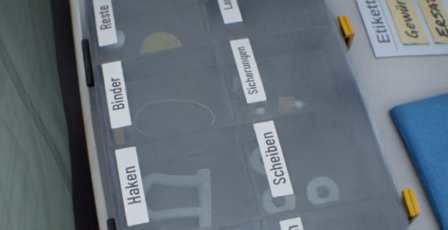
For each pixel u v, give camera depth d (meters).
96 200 0.424
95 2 0.431
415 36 0.471
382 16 0.478
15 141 0.444
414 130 0.434
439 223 0.414
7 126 0.428
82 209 0.813
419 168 0.425
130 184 0.381
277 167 0.385
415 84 0.457
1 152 0.396
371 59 0.465
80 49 0.467
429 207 0.422
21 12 0.562
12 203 0.401
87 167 0.946
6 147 0.413
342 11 0.481
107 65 0.412
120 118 0.397
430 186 0.418
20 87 0.501
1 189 0.378
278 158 0.387
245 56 0.414
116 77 0.408
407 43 0.469
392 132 0.442
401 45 0.468
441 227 0.413
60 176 0.634
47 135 0.591
